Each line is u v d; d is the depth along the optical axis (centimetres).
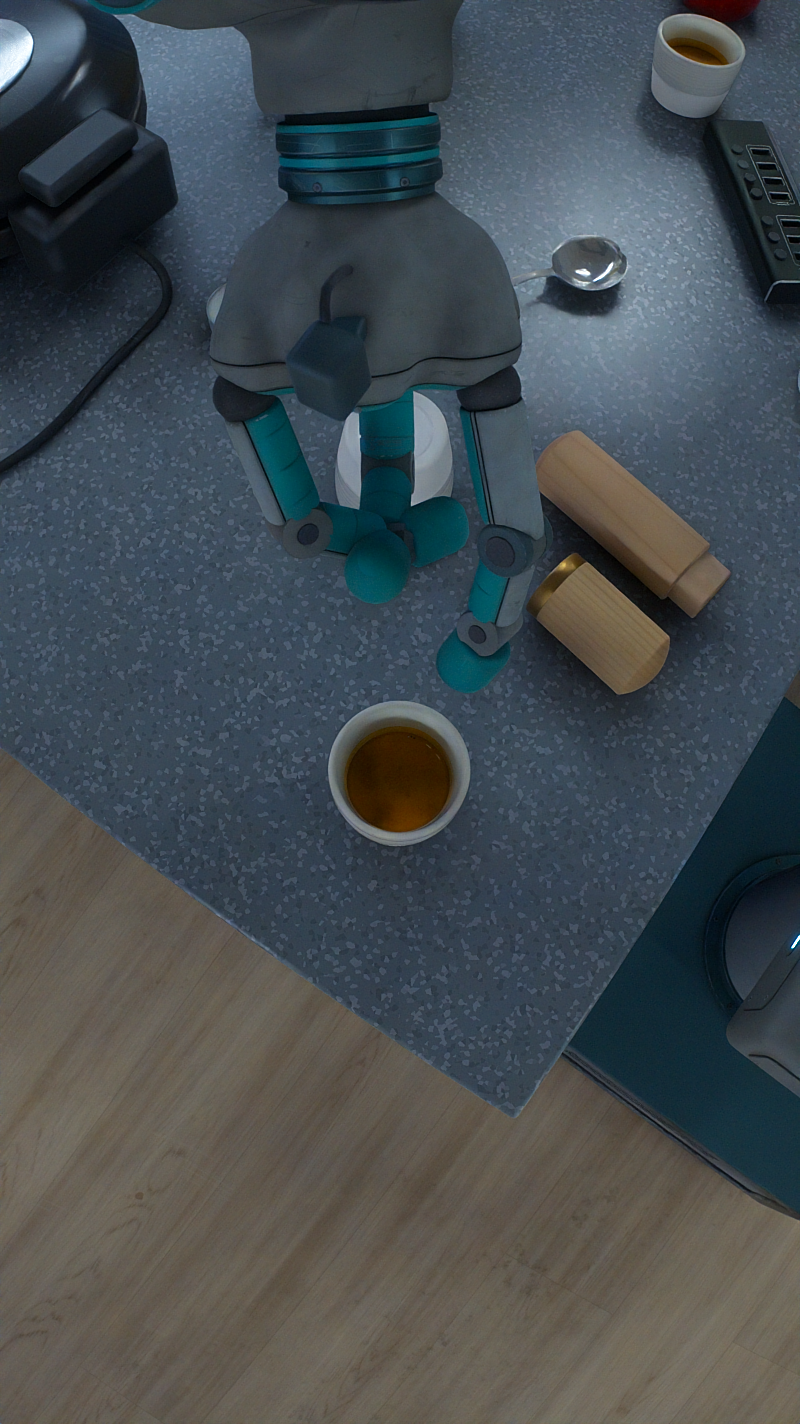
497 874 55.6
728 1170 121.8
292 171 36.1
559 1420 125.6
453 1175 135.9
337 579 59.8
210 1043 140.0
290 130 35.1
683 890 117.2
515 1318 130.2
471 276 37.5
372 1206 134.4
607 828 56.4
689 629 59.5
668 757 57.5
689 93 67.8
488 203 67.5
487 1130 137.7
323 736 57.4
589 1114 138.5
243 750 57.1
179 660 58.3
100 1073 138.2
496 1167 136.3
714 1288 131.4
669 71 66.8
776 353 64.9
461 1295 131.1
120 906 144.7
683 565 56.4
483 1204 134.8
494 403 38.8
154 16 27.8
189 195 67.3
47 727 57.1
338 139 34.4
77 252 59.8
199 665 58.3
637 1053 112.2
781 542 61.2
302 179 35.8
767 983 59.7
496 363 37.9
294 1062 139.6
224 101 70.0
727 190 67.3
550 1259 132.7
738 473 62.4
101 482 61.1
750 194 65.3
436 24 33.7
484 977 54.2
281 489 41.9
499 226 67.0
